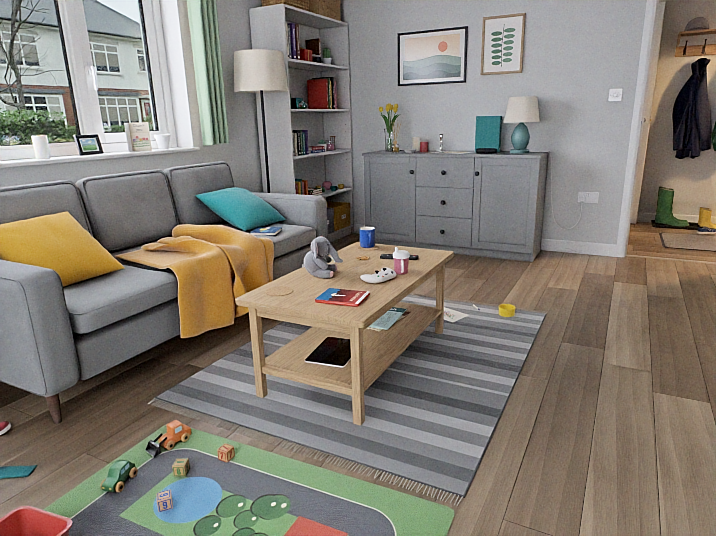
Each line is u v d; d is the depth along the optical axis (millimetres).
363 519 1420
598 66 3691
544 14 3763
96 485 1579
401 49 4314
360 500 1490
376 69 4470
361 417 1846
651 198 5103
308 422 1883
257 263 2667
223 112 3491
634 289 3220
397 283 2063
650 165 5033
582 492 1509
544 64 3849
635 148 3706
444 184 4011
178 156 3371
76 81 2873
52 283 1777
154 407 2017
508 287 3316
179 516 1447
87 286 2152
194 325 2336
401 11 4239
